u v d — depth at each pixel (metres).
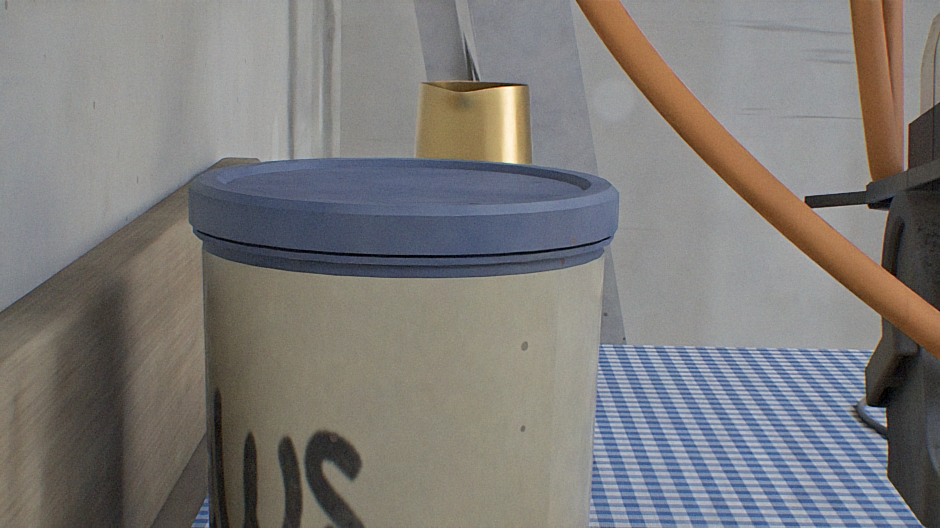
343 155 1.905
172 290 0.622
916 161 0.392
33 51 0.517
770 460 0.692
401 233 0.429
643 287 1.925
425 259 0.431
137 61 0.686
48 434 0.434
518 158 0.728
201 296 0.694
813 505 0.631
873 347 1.935
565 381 0.459
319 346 0.440
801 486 0.656
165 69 0.752
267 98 1.163
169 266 0.614
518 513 0.454
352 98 1.897
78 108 0.580
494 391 0.444
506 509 0.452
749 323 1.931
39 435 0.424
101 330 0.497
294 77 1.354
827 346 1.935
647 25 1.888
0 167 0.482
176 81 0.783
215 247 0.461
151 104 0.719
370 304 0.435
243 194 0.444
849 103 1.899
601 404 0.782
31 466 0.417
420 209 0.429
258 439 0.453
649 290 1.926
